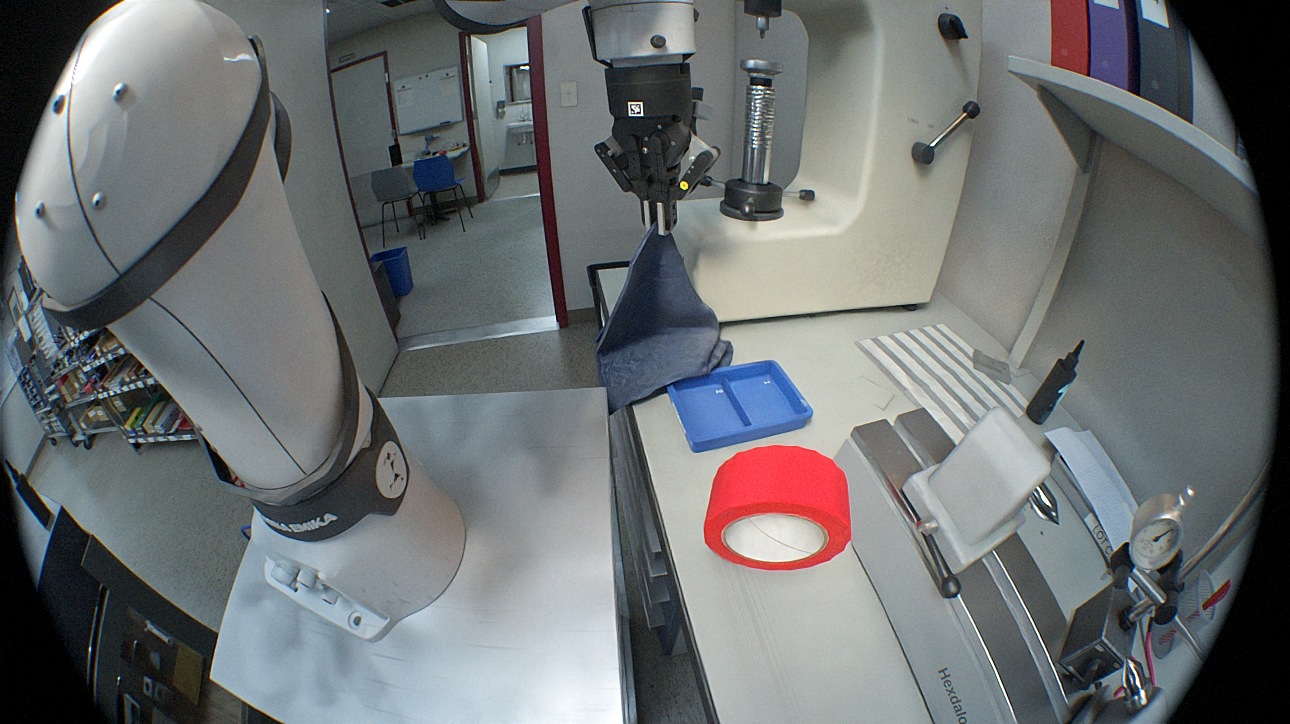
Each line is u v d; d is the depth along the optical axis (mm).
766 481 260
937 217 525
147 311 57
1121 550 86
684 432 433
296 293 138
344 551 189
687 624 276
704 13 1309
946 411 442
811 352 554
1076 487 278
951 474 230
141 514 869
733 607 284
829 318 627
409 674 197
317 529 171
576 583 271
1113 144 229
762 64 416
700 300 500
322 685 169
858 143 460
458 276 2779
